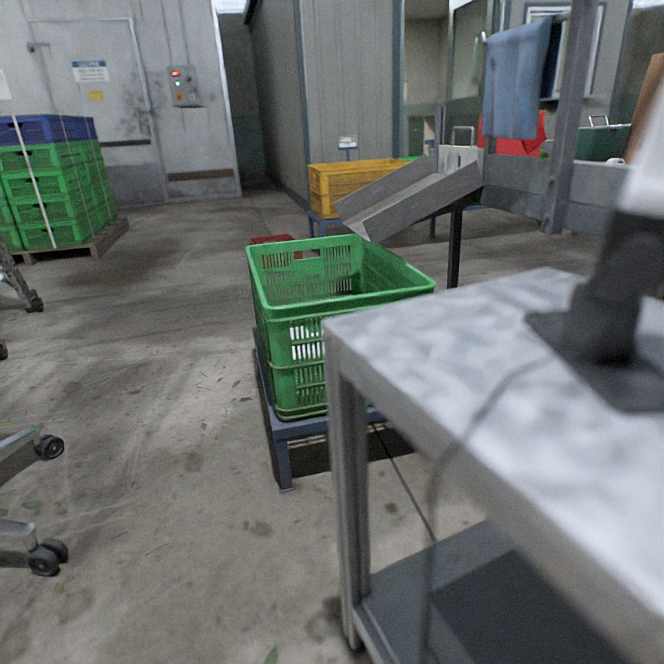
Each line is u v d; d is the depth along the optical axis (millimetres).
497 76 993
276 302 1624
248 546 1038
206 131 5777
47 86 5140
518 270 2718
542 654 571
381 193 1410
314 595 922
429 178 1396
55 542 1003
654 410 361
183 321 2281
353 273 1653
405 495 1152
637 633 245
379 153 4620
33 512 1169
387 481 1200
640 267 368
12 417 1575
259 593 933
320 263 1608
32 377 1832
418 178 1419
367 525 697
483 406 381
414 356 475
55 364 1926
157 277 2993
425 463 1254
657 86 1241
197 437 1416
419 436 415
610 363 421
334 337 547
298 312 1015
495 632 598
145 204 5861
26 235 3345
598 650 571
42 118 3082
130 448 1385
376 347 499
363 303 1046
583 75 791
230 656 825
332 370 579
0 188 3203
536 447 337
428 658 666
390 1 4113
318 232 3949
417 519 1082
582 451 331
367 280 1609
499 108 998
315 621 874
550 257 2919
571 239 3287
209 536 1070
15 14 4901
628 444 335
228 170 5992
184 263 3271
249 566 991
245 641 847
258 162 8493
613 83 4916
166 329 2201
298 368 1074
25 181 3210
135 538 1076
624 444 335
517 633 595
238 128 8187
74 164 3504
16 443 1252
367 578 745
